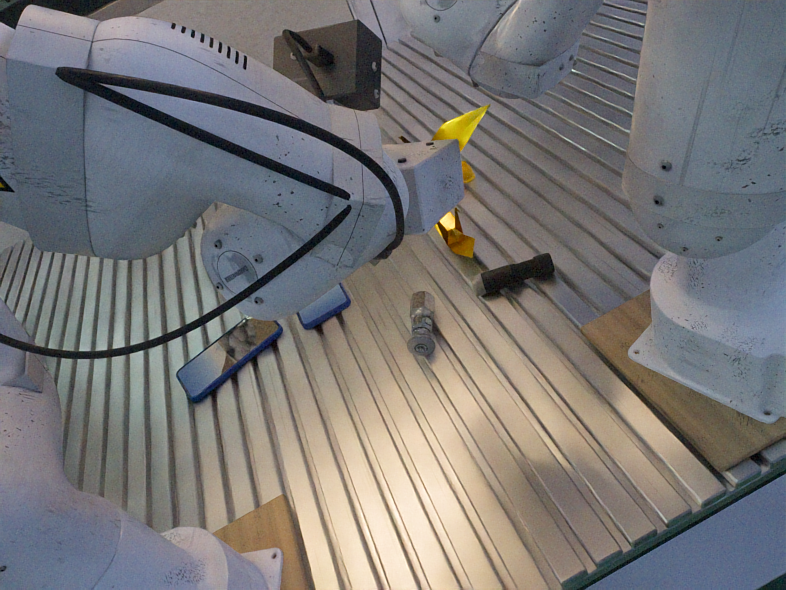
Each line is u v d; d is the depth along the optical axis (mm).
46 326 1008
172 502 630
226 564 452
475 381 593
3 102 215
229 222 299
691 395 490
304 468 595
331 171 260
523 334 613
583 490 489
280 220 262
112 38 214
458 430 574
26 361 393
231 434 666
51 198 233
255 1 1369
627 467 477
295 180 248
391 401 615
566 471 505
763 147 240
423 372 627
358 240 279
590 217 702
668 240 307
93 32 217
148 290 967
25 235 1506
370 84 359
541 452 513
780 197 260
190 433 692
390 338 681
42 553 328
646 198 291
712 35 217
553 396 562
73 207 238
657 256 635
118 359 856
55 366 907
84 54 210
